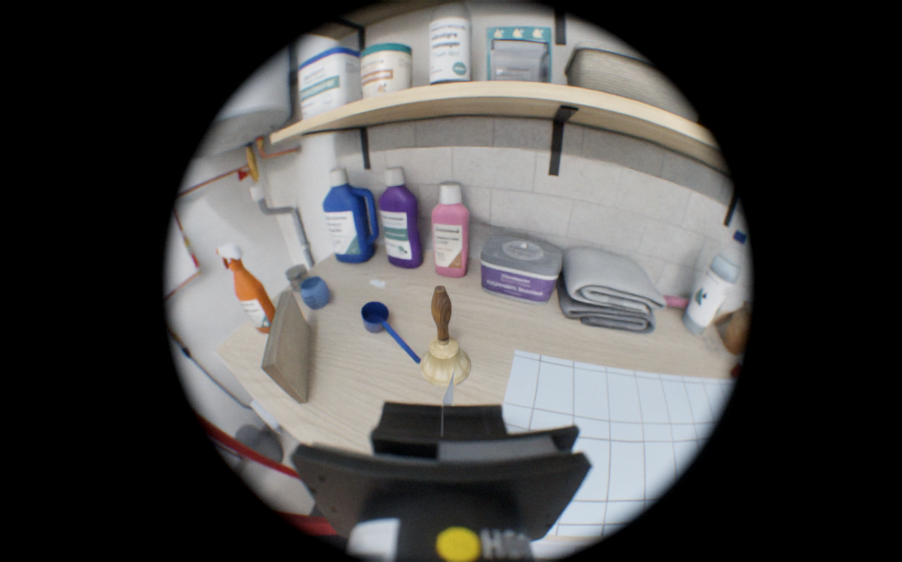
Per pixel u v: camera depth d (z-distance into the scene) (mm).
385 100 261
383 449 66
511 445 65
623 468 192
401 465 54
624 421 249
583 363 347
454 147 492
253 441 724
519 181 492
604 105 184
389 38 354
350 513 53
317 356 361
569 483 54
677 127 156
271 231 863
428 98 246
